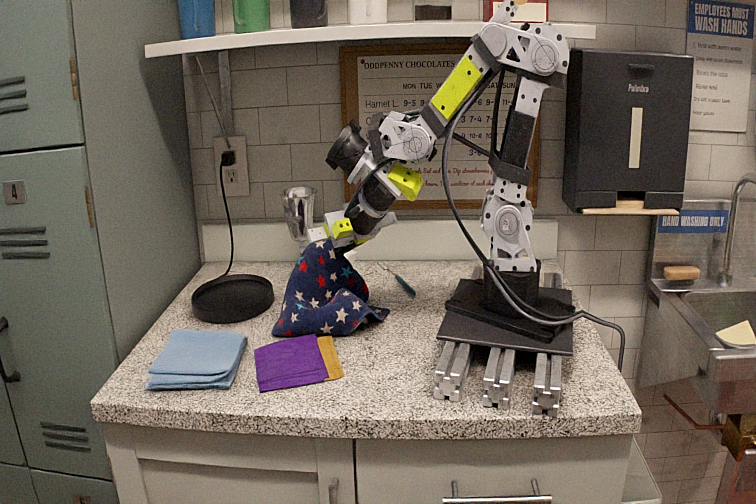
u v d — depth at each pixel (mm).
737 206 1172
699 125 1195
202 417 828
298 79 1261
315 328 1004
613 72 1084
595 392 819
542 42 797
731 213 1184
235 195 1343
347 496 863
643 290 1327
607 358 902
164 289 1186
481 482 834
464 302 982
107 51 928
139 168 1068
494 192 877
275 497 887
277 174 1328
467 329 917
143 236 1088
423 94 1229
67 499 1082
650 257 1284
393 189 905
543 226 1286
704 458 1449
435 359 936
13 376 986
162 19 1149
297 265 1084
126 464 891
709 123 1191
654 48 1164
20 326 968
